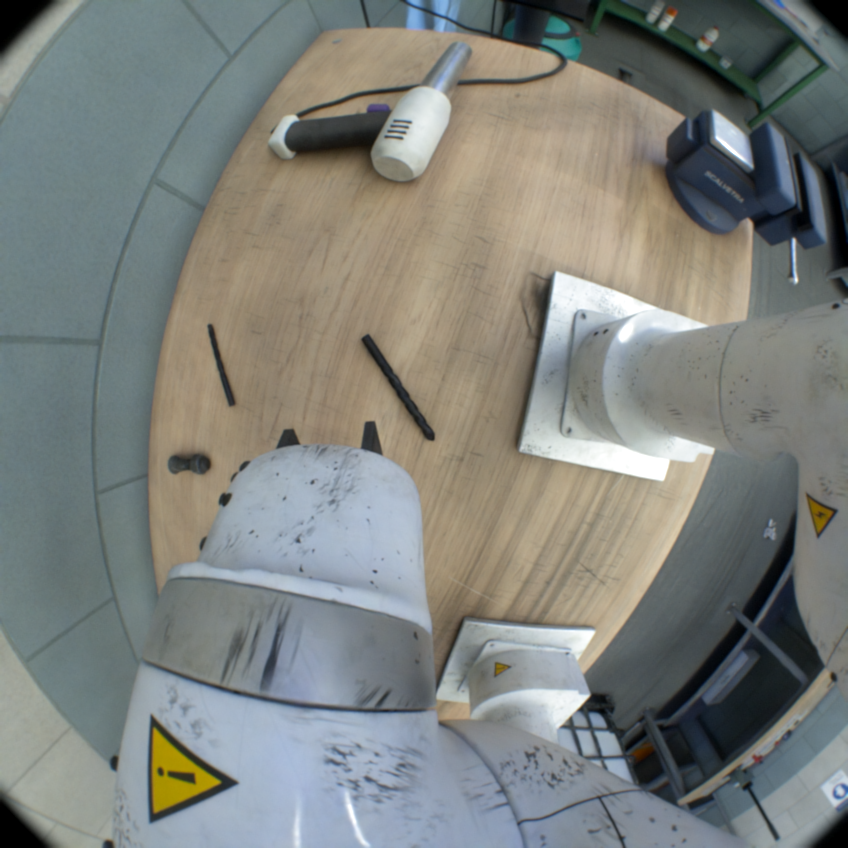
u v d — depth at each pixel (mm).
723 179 180
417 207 281
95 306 199
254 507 76
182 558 372
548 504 318
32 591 137
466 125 259
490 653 335
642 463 293
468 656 344
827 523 54
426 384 308
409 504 93
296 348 312
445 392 308
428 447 318
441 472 320
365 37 232
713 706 1202
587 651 347
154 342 309
